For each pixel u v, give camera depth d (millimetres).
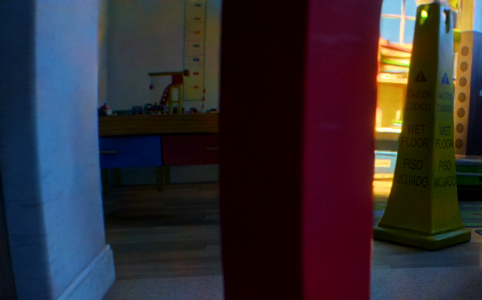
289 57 372
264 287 445
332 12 374
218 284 1440
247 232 440
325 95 392
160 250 1778
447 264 1762
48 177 909
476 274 1663
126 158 2103
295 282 425
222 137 429
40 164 864
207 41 3399
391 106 3916
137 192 3200
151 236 1987
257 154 412
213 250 1804
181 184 3607
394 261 1765
